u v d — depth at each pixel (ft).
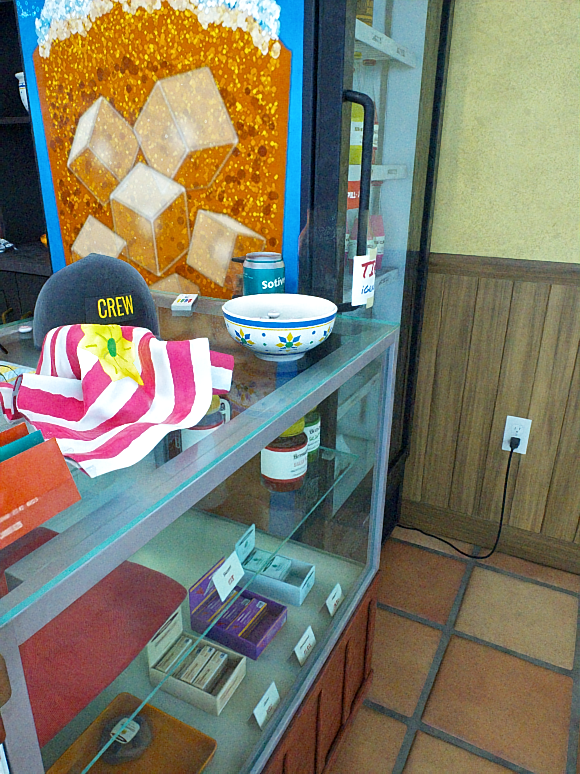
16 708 1.197
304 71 3.092
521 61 4.656
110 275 2.554
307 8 2.982
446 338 5.668
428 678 4.628
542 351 5.284
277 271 2.864
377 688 4.518
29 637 1.196
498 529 6.049
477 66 4.812
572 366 5.204
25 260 5.527
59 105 3.944
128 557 1.441
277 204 3.414
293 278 3.521
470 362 5.632
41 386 1.821
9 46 6.101
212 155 3.513
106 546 1.362
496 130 4.897
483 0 4.645
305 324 2.398
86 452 1.699
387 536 5.995
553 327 5.174
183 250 3.843
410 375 5.598
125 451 1.715
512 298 5.259
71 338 1.912
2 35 6.012
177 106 3.519
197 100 3.442
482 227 5.195
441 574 5.784
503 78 4.752
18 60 6.218
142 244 3.991
